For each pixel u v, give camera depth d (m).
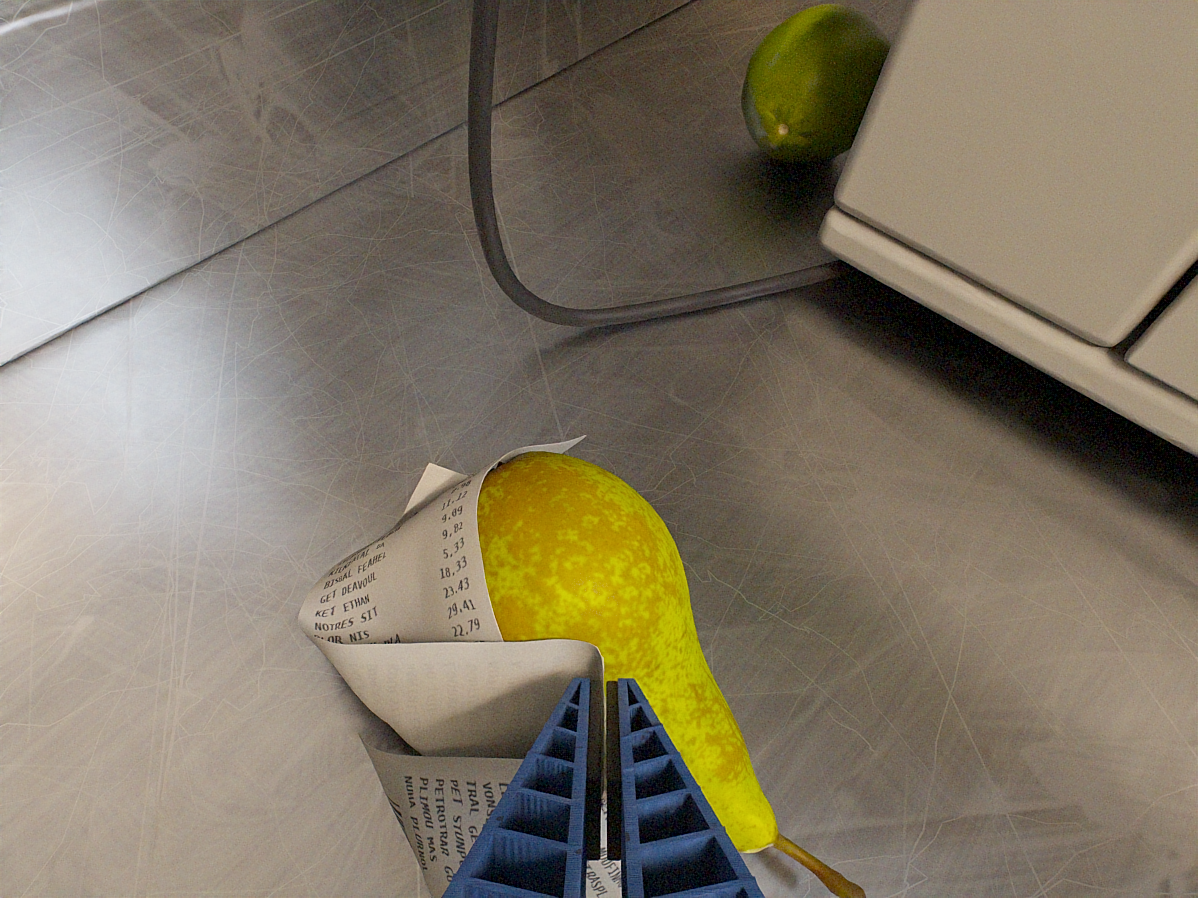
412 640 0.172
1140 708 0.211
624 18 0.383
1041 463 0.257
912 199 0.254
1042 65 0.210
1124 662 0.218
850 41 0.300
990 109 0.224
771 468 0.247
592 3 0.358
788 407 0.262
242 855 0.173
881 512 0.240
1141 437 0.267
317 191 0.297
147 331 0.258
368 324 0.268
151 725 0.187
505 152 0.331
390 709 0.160
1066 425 0.267
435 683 0.158
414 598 0.171
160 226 0.256
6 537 0.212
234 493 0.225
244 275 0.276
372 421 0.244
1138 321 0.234
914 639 0.217
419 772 0.159
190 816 0.177
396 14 0.280
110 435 0.233
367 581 0.183
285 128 0.271
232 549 0.215
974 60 0.219
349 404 0.247
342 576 0.189
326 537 0.220
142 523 0.218
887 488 0.246
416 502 0.227
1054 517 0.245
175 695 0.192
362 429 0.242
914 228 0.260
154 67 0.227
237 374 0.250
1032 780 0.197
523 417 0.250
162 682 0.193
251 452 0.234
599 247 0.301
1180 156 0.202
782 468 0.247
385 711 0.161
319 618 0.183
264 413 0.243
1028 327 0.255
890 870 0.182
